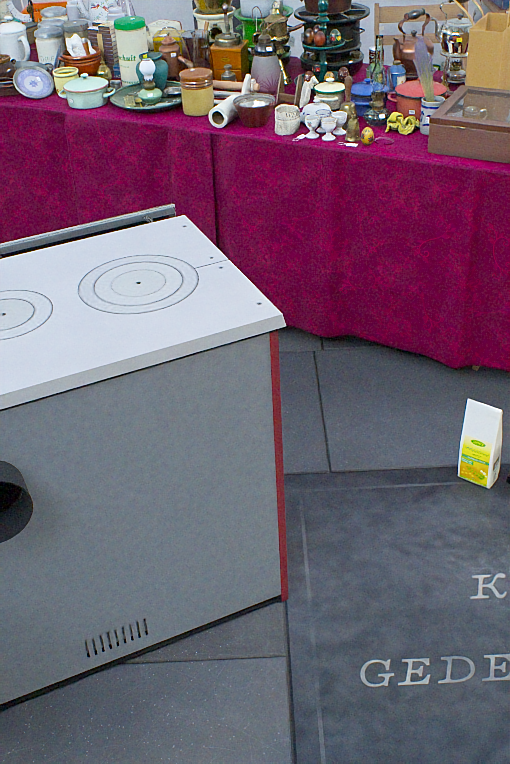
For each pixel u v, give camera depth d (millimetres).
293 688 2130
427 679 2132
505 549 2455
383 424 2921
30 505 1763
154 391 1826
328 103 3092
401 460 2774
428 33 4165
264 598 2305
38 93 3370
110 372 1749
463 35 3116
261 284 3265
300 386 3112
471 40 2885
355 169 2845
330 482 2708
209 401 1900
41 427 1755
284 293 3236
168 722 2072
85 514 1913
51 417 1753
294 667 2178
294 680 2148
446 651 2194
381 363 3202
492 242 2783
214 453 1980
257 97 3046
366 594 2351
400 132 2898
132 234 2192
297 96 3114
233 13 3439
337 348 3295
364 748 1995
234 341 1998
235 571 2206
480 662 2163
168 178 3223
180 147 3105
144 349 1776
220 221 3216
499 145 2649
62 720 2089
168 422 1882
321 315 3190
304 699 2104
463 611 2291
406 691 2108
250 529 2153
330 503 2635
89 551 1971
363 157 2814
